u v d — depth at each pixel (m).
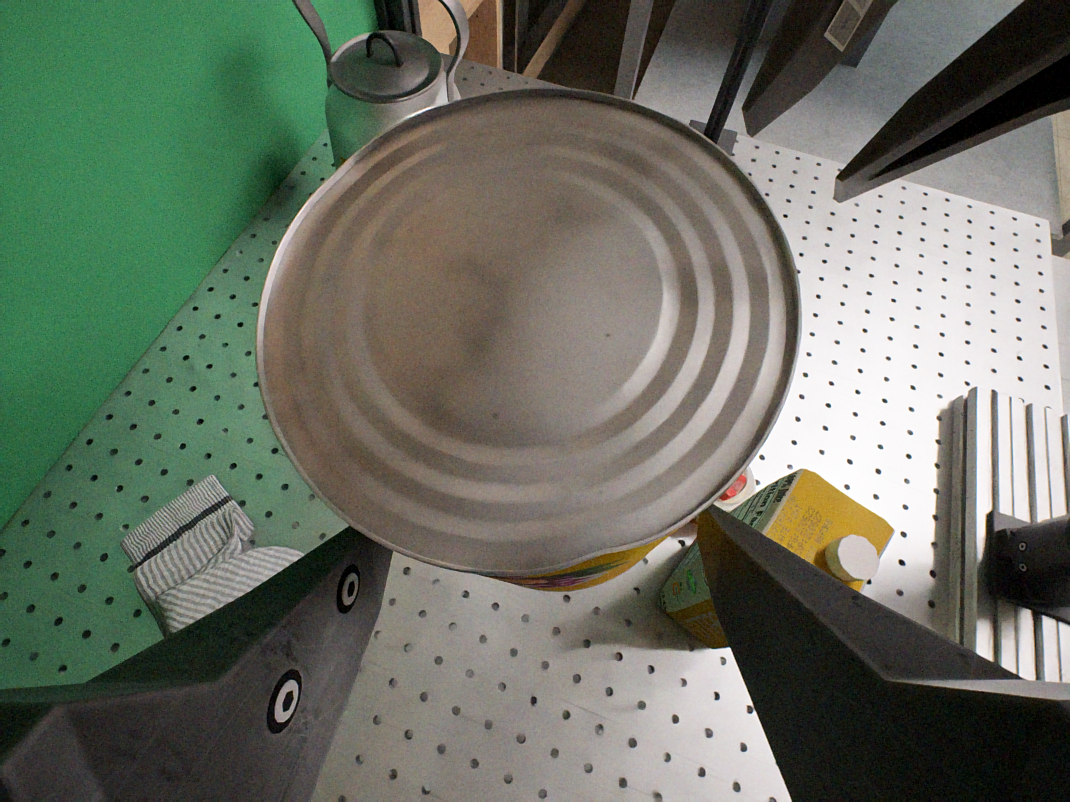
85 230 0.437
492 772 0.394
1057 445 0.492
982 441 0.491
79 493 0.470
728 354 0.073
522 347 0.076
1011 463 0.484
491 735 0.404
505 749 0.400
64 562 0.445
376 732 0.402
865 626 0.076
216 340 0.541
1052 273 0.621
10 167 0.374
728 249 0.079
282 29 0.560
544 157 0.088
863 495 0.496
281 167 0.626
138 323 0.513
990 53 0.085
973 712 0.055
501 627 0.436
